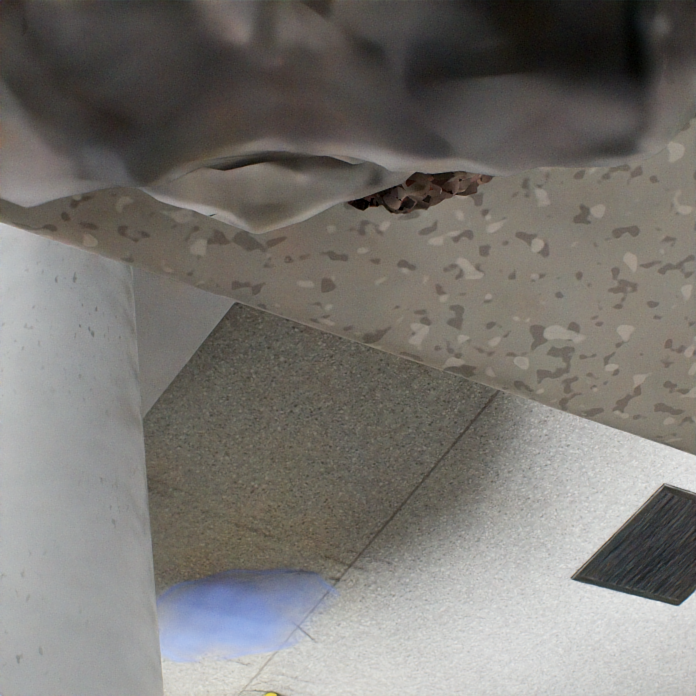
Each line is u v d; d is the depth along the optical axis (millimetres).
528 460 1591
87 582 804
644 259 163
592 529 1704
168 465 1498
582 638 1873
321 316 160
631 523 1703
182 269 152
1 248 1049
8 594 787
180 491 1529
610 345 172
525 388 175
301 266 155
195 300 1324
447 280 160
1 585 794
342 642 1781
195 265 152
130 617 809
